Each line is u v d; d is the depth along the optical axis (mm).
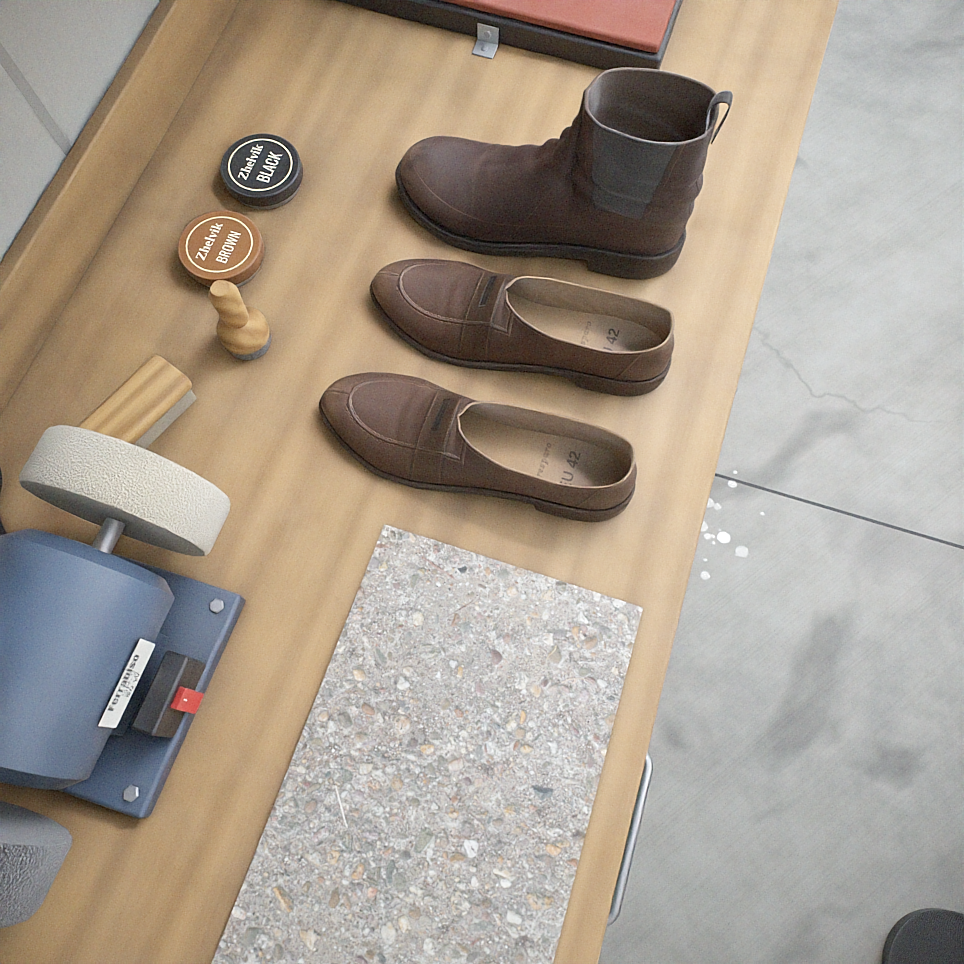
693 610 1608
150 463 572
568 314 779
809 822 1479
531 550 725
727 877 1448
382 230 842
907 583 1627
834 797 1493
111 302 812
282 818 648
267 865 636
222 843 645
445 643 694
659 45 873
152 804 645
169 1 840
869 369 1790
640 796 740
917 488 1696
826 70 2076
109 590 556
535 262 829
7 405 774
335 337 799
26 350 775
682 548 726
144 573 583
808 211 1932
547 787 655
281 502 741
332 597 711
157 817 651
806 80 908
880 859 1460
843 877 1449
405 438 712
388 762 662
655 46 873
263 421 768
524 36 906
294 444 760
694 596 1618
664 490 744
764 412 1755
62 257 785
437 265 783
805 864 1456
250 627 702
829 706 1547
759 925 1424
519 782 656
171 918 627
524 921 623
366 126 888
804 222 1921
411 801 652
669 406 773
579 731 670
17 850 513
